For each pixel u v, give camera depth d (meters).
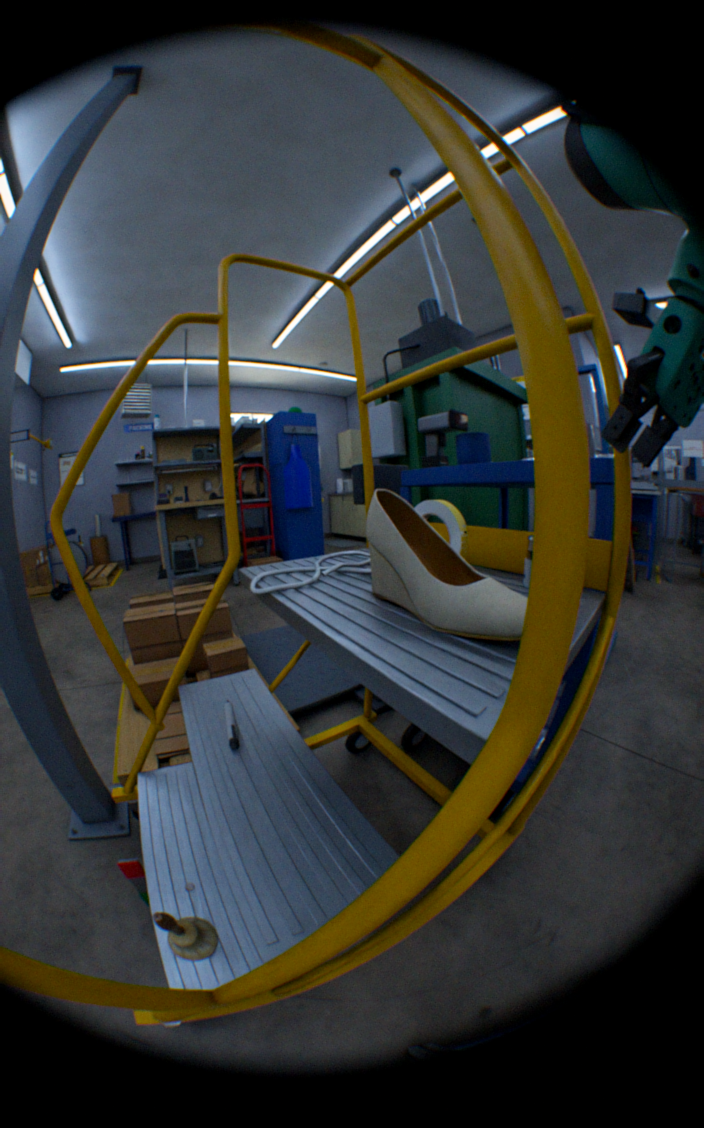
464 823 0.092
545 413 0.080
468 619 0.231
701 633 0.702
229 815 0.279
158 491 2.959
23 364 2.116
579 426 0.073
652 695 0.598
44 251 1.037
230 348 3.507
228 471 0.574
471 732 0.136
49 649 1.583
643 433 0.169
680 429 2.241
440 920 0.266
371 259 0.522
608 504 0.293
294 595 0.407
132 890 0.349
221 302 0.509
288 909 0.154
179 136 0.536
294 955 0.082
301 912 0.152
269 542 3.684
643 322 0.111
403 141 0.603
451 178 0.780
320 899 0.166
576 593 0.083
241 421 3.386
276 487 3.384
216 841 0.238
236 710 0.497
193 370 4.036
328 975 0.150
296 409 3.203
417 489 1.394
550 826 0.387
